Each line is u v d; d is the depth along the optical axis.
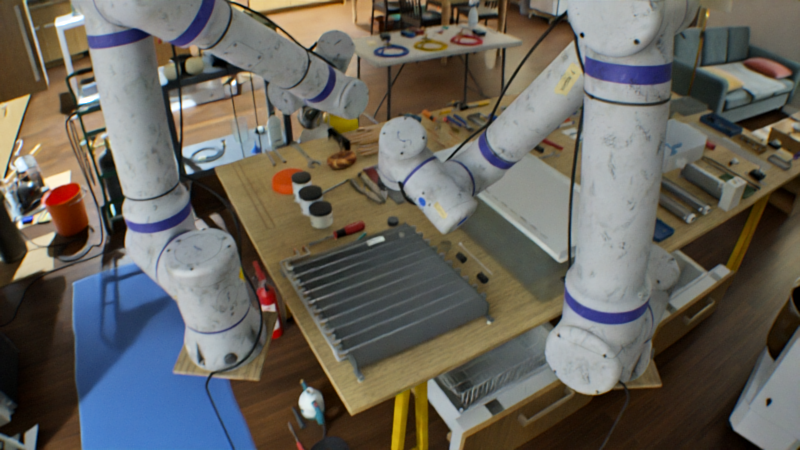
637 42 0.589
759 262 2.657
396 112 4.222
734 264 2.401
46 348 2.172
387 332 1.180
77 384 2.016
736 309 2.358
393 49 3.252
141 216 1.030
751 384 1.736
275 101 1.283
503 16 5.228
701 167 1.921
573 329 0.878
